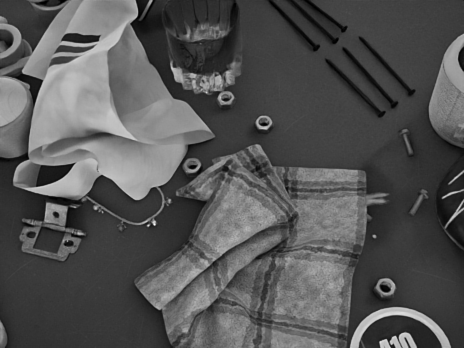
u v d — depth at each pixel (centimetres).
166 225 74.2
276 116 80.4
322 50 84.9
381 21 86.7
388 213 73.4
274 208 69.2
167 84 83.6
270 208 69.0
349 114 80.0
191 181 75.7
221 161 75.5
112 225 74.5
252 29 87.2
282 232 70.8
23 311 70.2
